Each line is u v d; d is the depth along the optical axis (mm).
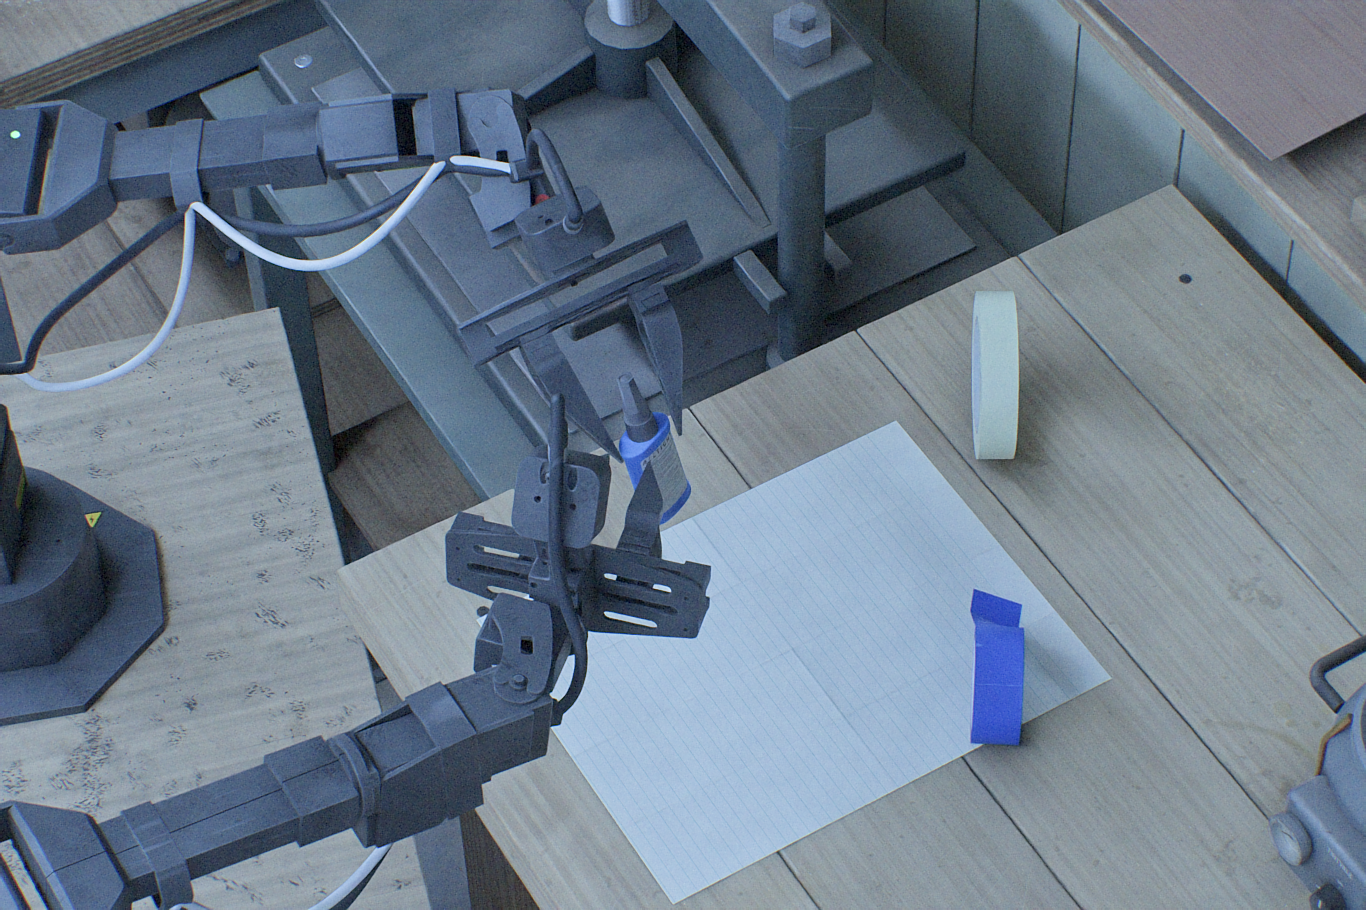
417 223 2616
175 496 2430
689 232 1994
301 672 2325
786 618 2248
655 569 1871
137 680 2324
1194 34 1953
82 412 2483
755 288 2429
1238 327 2409
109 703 2312
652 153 2511
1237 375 2379
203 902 2206
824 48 2250
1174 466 2327
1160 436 2345
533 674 1812
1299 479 2317
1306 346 2396
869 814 2147
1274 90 1921
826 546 2287
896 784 2160
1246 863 2117
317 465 2445
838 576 2270
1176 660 2220
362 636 2293
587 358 2521
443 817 1817
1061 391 2373
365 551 3446
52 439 2467
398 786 1777
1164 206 2488
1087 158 2678
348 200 2679
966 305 2428
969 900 2104
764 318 2544
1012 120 2769
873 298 2560
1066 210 2749
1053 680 2211
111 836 1724
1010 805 2149
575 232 1888
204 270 3379
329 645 2340
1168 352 2395
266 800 1752
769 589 2265
